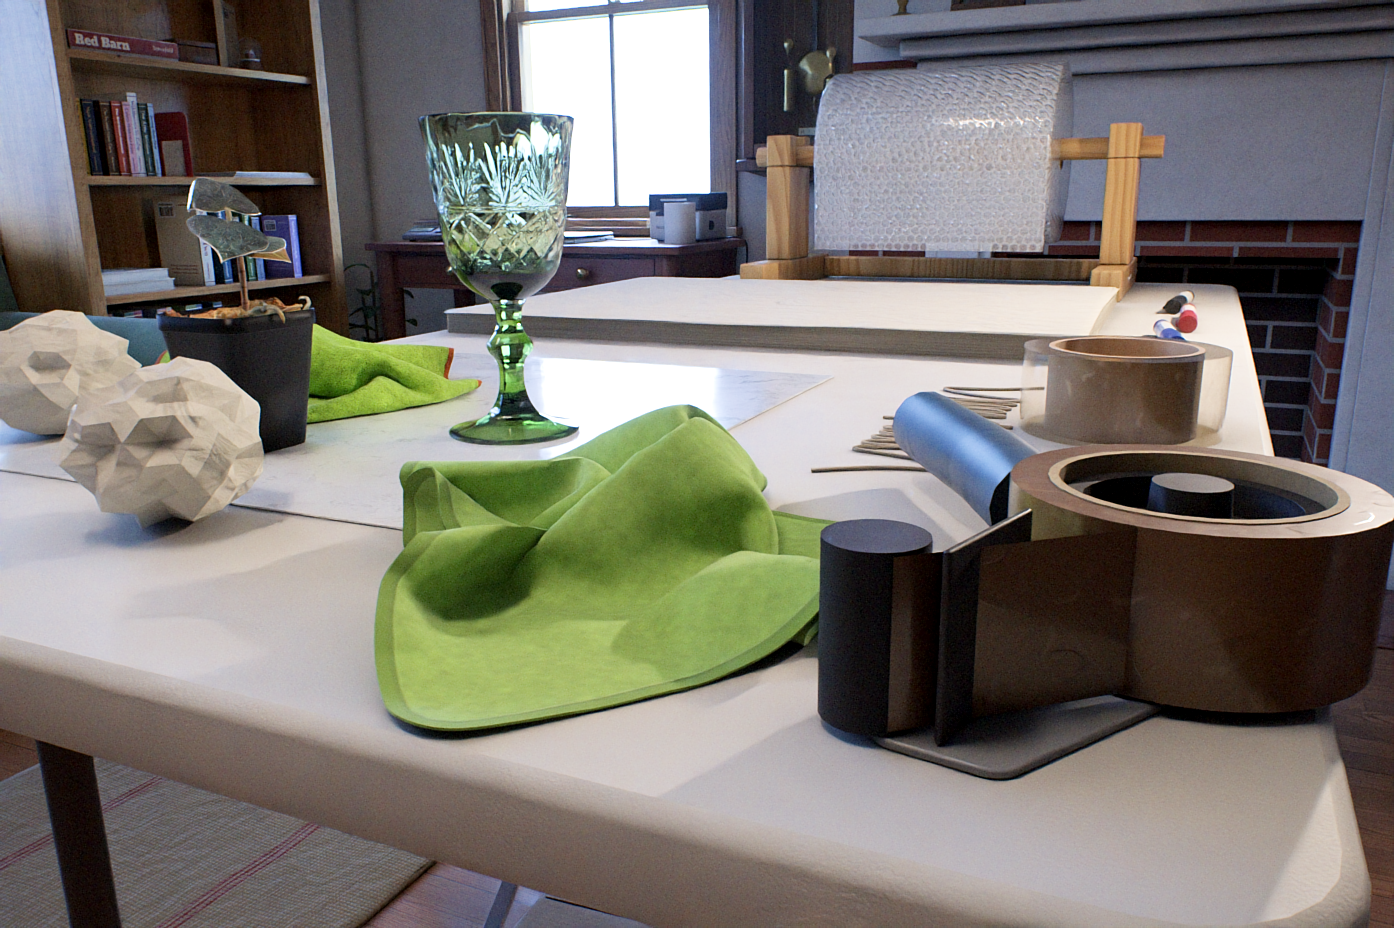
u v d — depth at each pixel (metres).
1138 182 1.395
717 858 0.239
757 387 0.760
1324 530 0.270
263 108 3.214
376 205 3.813
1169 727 0.278
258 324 0.557
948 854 0.227
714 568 0.352
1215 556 0.268
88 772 0.585
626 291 1.276
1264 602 0.269
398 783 0.276
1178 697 0.280
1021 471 0.330
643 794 0.251
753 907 0.238
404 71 3.633
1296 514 0.311
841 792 0.250
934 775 0.257
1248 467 0.337
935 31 2.363
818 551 0.414
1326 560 0.267
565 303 1.146
